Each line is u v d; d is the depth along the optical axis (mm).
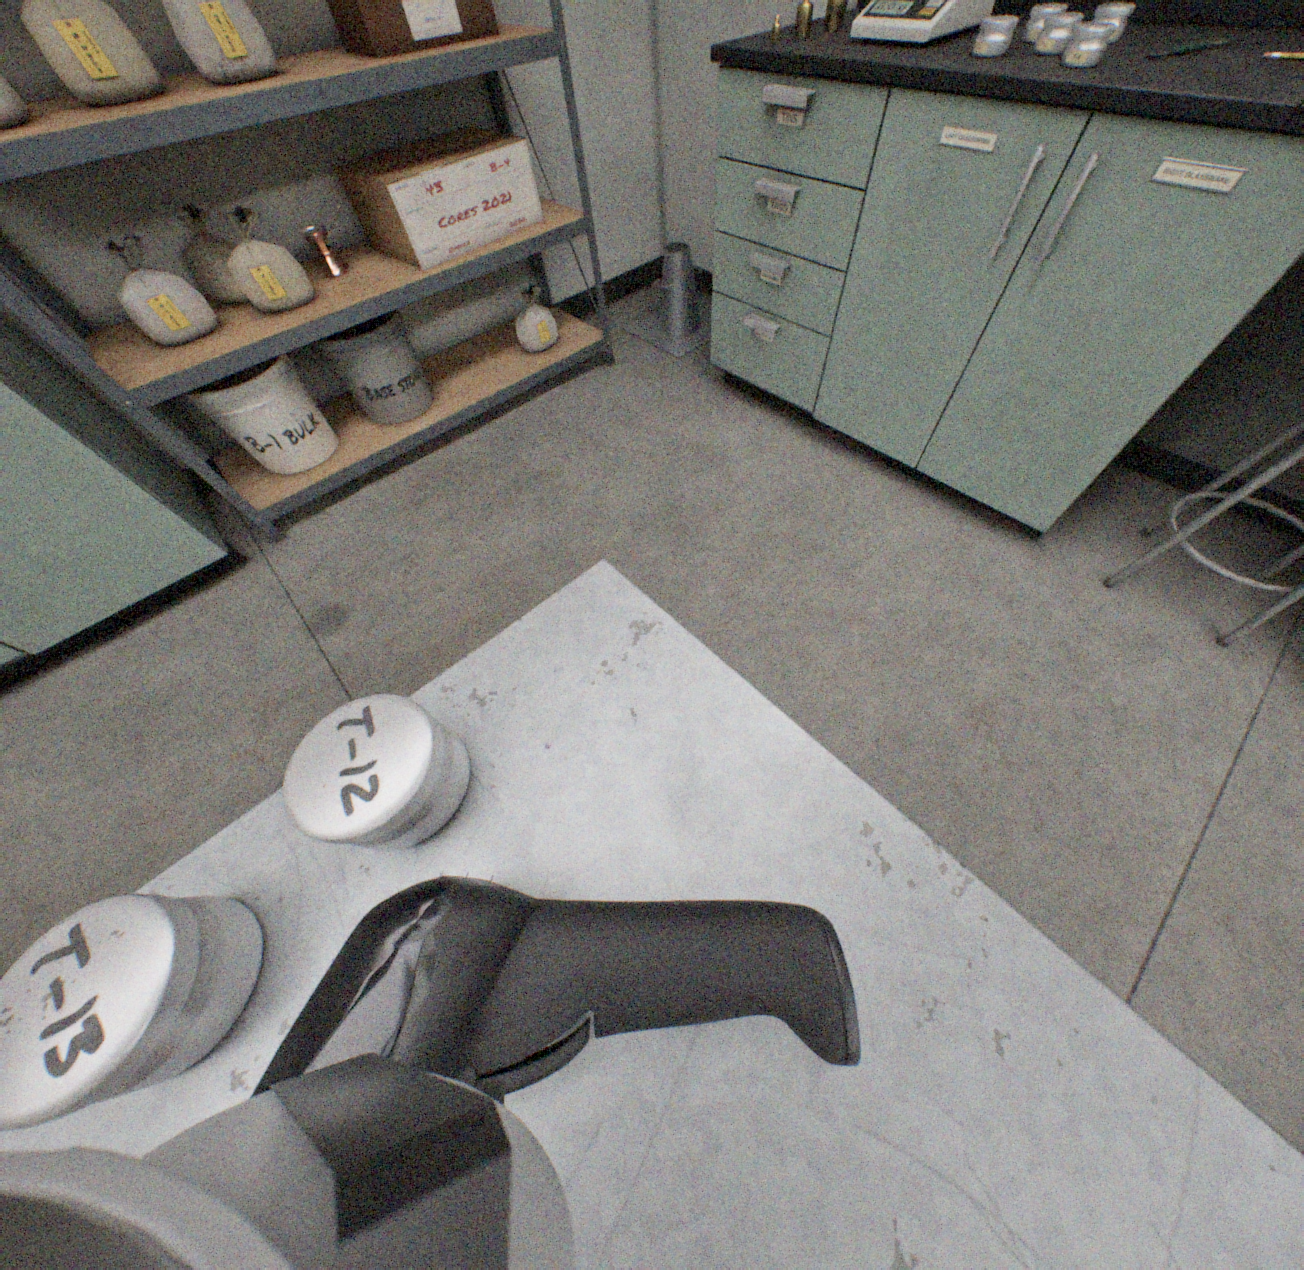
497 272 1923
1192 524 1096
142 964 163
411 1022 135
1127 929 881
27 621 1172
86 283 1256
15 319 1214
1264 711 1090
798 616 1294
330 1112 53
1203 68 786
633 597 296
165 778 1130
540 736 249
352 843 191
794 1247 151
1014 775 1040
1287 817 969
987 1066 172
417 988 139
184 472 1605
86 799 1112
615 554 1449
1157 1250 148
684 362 2027
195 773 1133
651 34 1795
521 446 1764
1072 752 1061
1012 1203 154
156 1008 158
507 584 1405
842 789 227
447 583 1418
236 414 1350
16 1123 143
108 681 1287
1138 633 1215
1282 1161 156
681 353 2057
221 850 226
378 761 198
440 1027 137
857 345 1339
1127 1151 159
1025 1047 174
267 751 1155
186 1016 170
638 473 1649
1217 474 1399
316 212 1469
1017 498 1274
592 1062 178
